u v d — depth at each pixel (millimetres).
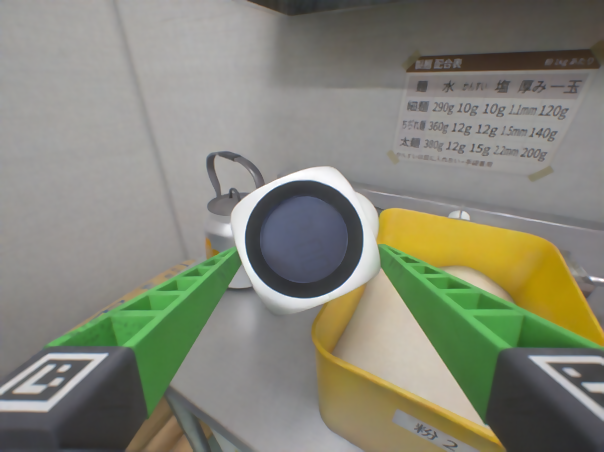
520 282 386
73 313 959
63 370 59
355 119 638
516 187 543
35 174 773
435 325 94
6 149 709
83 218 911
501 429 62
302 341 391
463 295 94
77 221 897
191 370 353
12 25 664
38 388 54
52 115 773
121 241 1048
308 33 601
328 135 690
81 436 51
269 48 660
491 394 65
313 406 313
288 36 625
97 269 994
